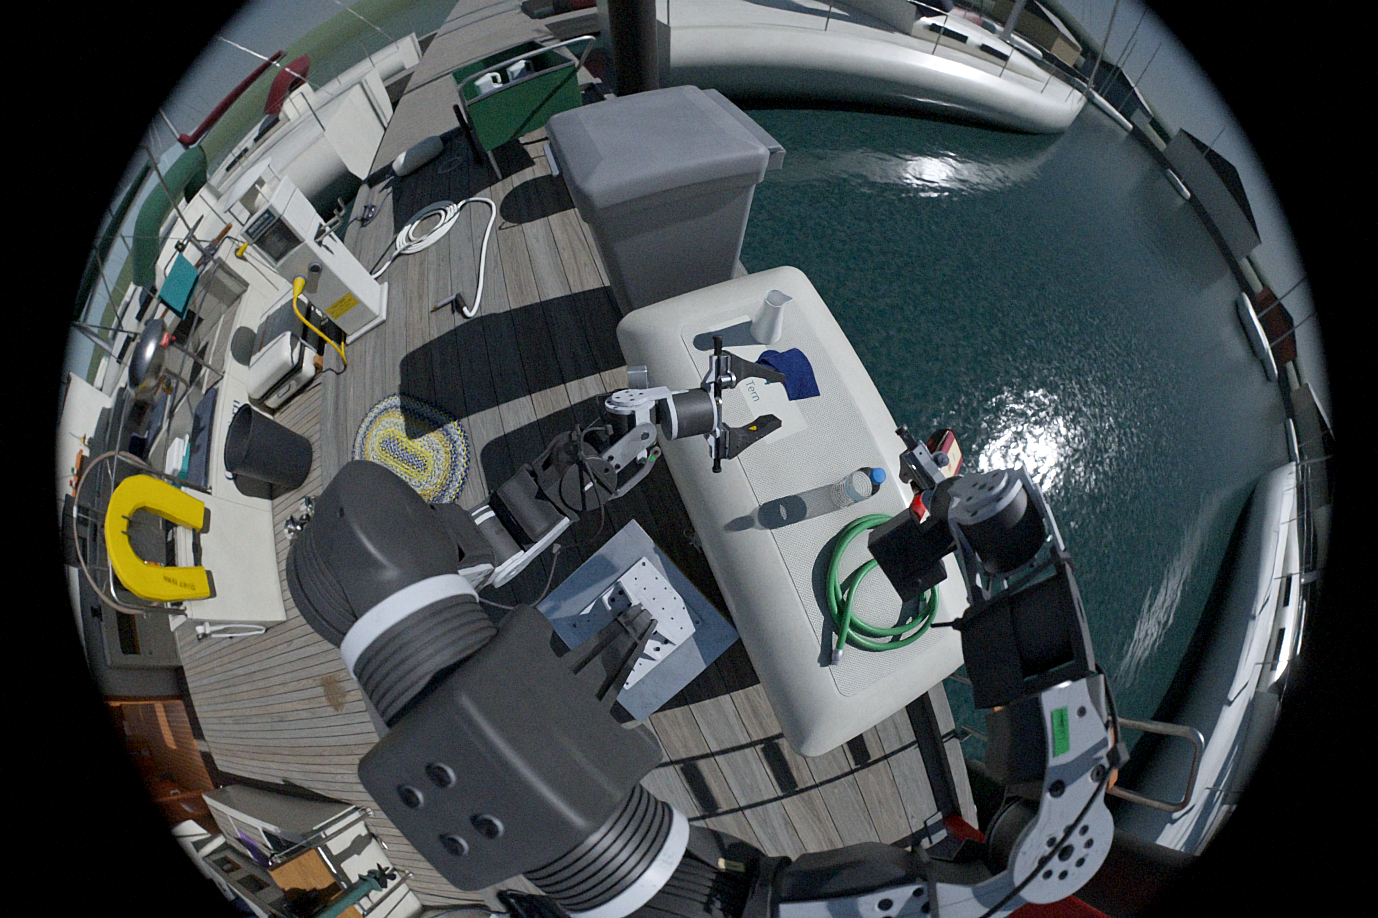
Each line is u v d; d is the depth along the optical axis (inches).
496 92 49.77
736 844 6.52
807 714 26.69
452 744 4.56
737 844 6.52
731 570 30.47
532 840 4.13
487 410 57.90
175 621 19.84
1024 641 6.07
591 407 58.24
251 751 33.70
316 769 37.35
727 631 33.13
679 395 17.74
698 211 34.23
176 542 23.76
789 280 36.38
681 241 37.76
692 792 43.67
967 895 2.86
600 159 27.05
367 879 20.97
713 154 27.91
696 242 38.77
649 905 4.63
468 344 61.15
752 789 43.85
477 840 4.00
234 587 34.72
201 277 33.17
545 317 63.82
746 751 45.62
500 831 4.08
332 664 44.99
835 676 26.77
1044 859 2.23
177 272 21.47
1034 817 3.36
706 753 45.50
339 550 5.90
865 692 26.39
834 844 40.38
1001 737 5.38
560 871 4.51
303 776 35.86
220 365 41.79
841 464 31.21
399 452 55.55
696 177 29.12
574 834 4.27
